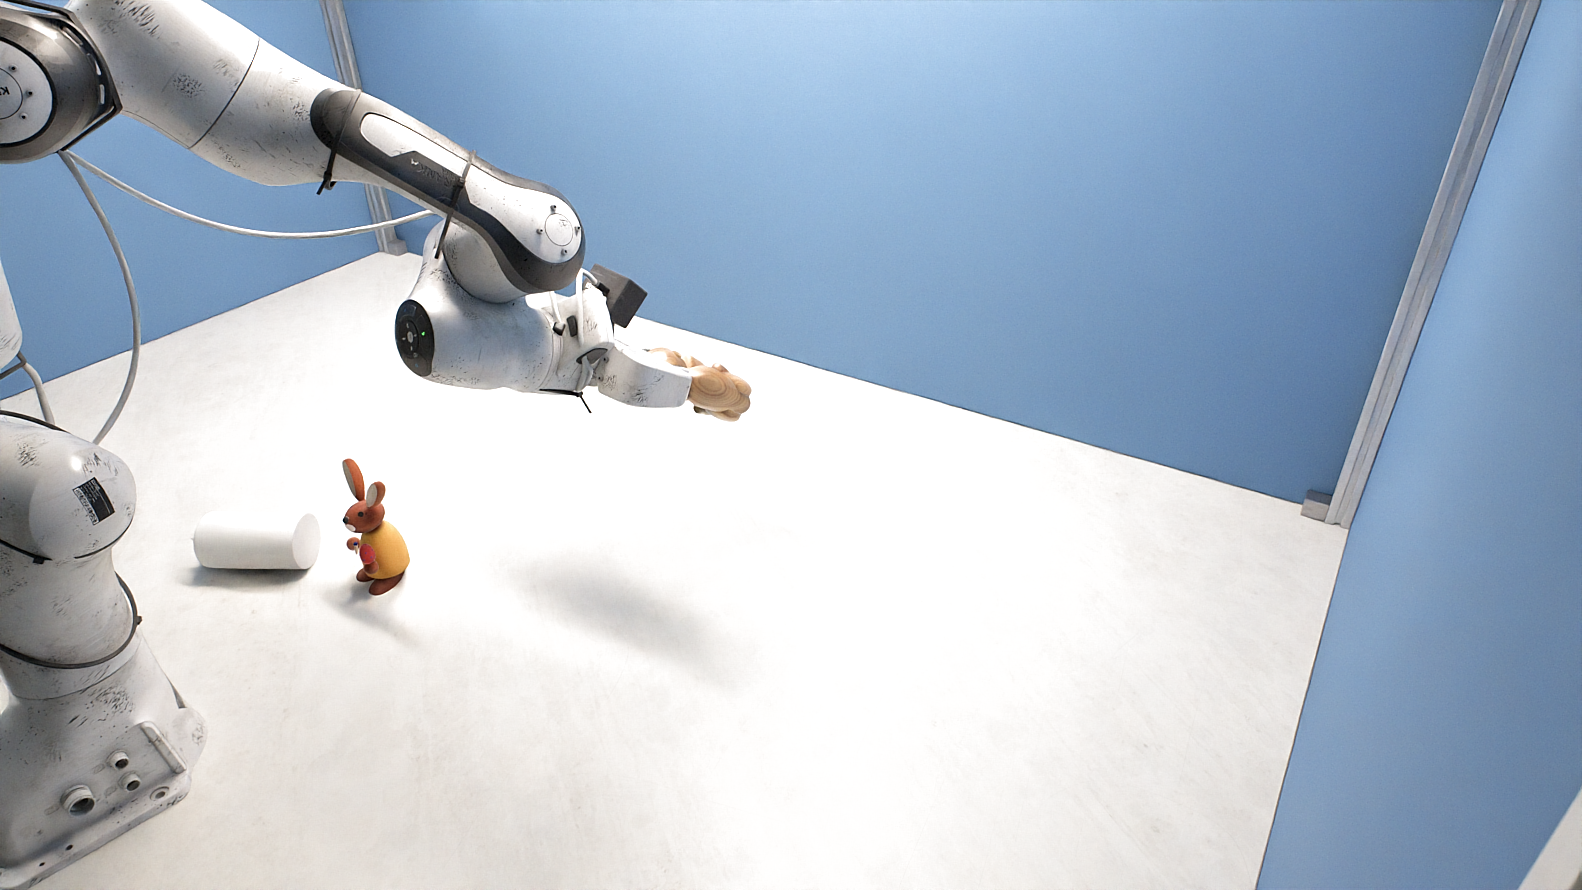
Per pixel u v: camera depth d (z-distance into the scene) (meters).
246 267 1.925
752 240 1.641
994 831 0.923
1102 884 0.877
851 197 1.503
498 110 1.818
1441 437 0.587
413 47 1.861
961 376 1.544
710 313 1.767
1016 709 1.047
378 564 1.203
